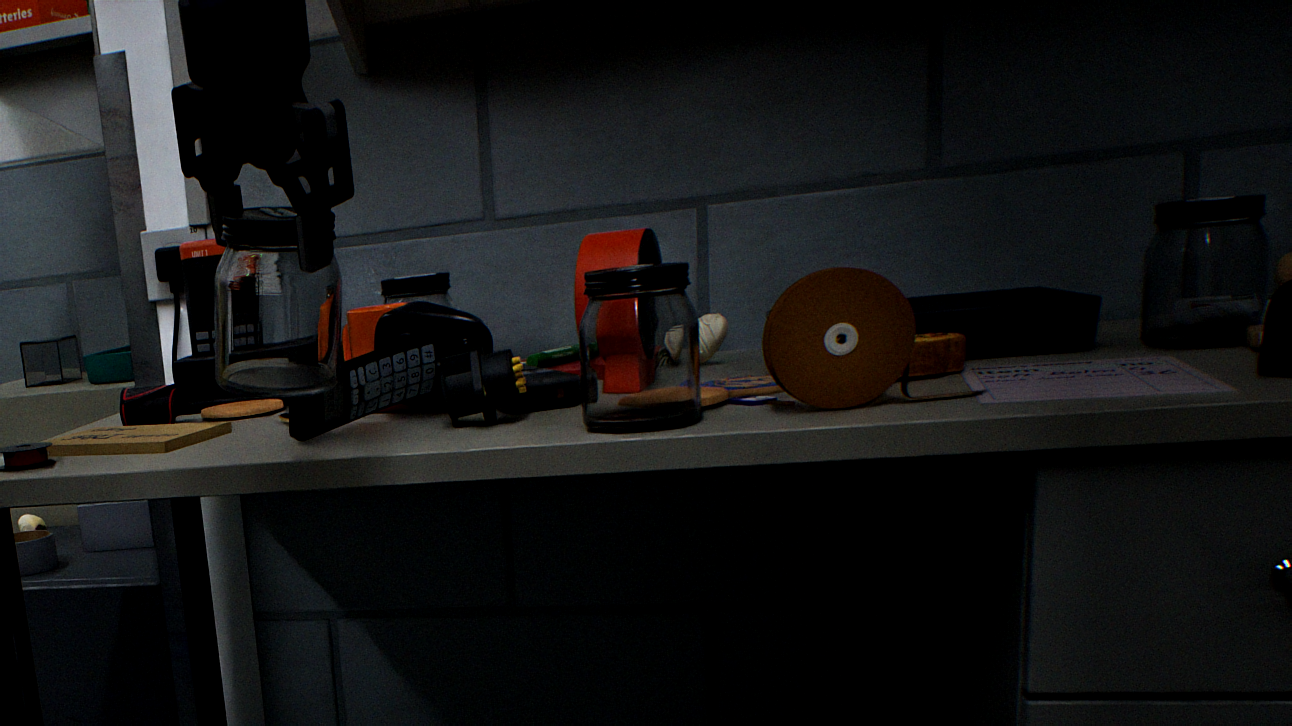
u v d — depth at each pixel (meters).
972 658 1.079
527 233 1.472
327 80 1.494
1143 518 0.861
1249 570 0.850
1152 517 0.860
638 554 1.531
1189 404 0.827
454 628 1.627
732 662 1.531
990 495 1.000
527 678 1.615
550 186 1.450
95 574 1.833
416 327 1.144
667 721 1.575
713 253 1.417
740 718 1.546
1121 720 0.899
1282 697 0.870
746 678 1.531
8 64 1.688
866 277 0.929
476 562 1.595
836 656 1.492
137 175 1.592
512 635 1.606
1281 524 0.837
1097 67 1.262
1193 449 0.847
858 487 1.436
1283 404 0.809
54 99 1.682
